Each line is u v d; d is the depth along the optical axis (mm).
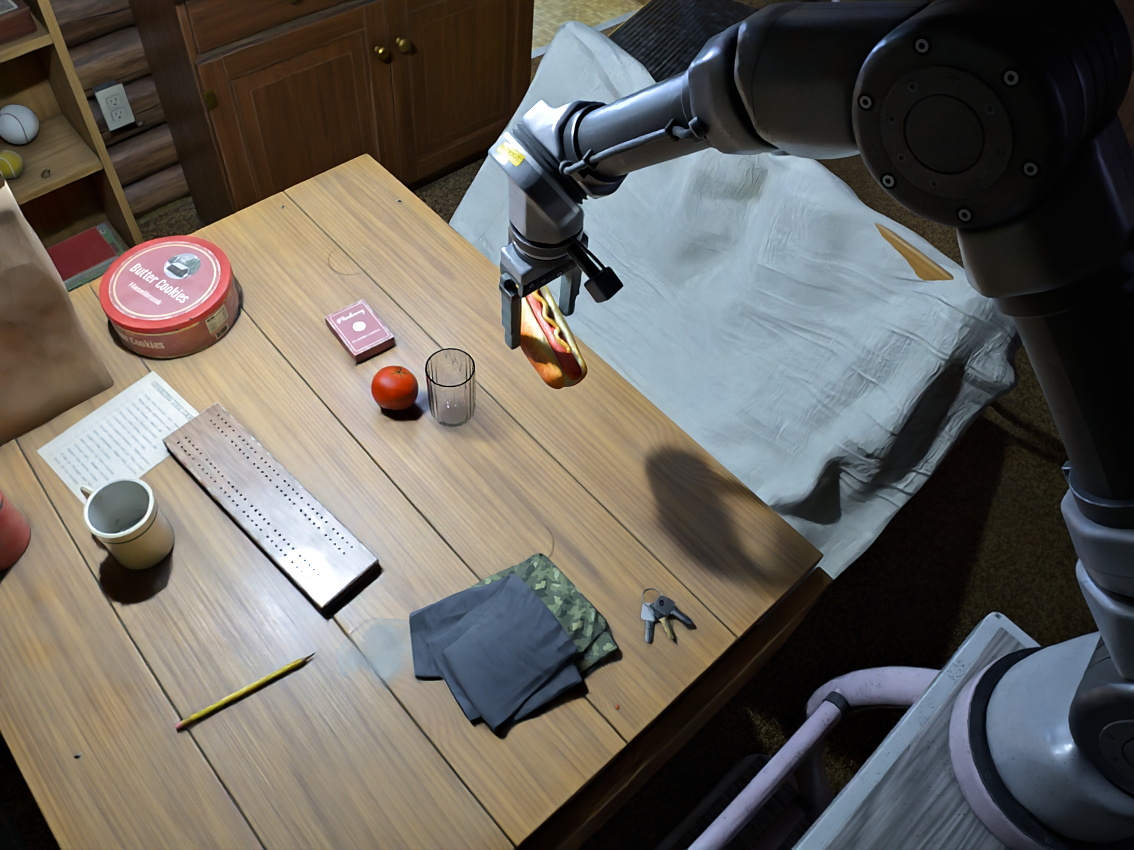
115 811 836
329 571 998
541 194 679
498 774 895
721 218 1493
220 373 1183
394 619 990
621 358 1641
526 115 689
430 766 894
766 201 1416
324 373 1198
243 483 1058
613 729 935
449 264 1347
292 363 1204
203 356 1199
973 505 2050
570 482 1123
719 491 1133
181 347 1179
